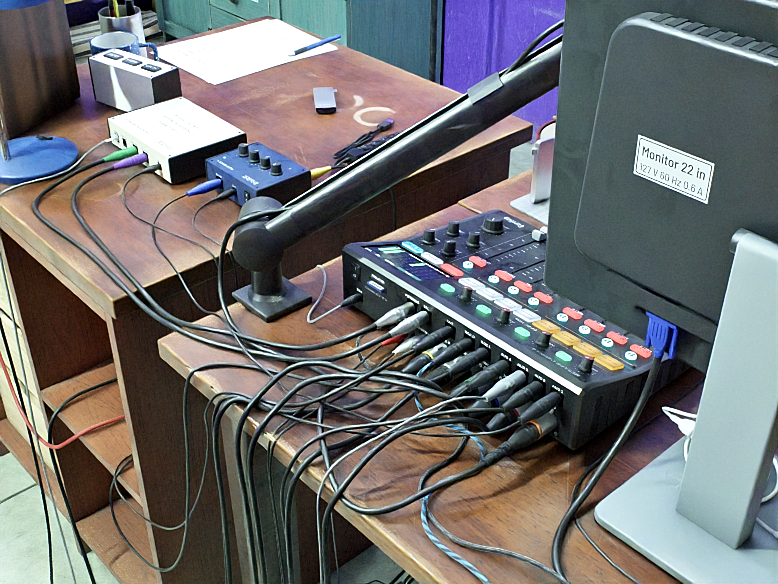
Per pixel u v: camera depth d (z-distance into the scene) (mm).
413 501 888
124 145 1493
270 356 1075
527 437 928
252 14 3430
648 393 904
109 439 1494
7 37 1480
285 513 957
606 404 956
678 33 726
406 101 1674
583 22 820
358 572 1781
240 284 1324
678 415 1007
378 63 1821
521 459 953
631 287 865
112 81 1611
